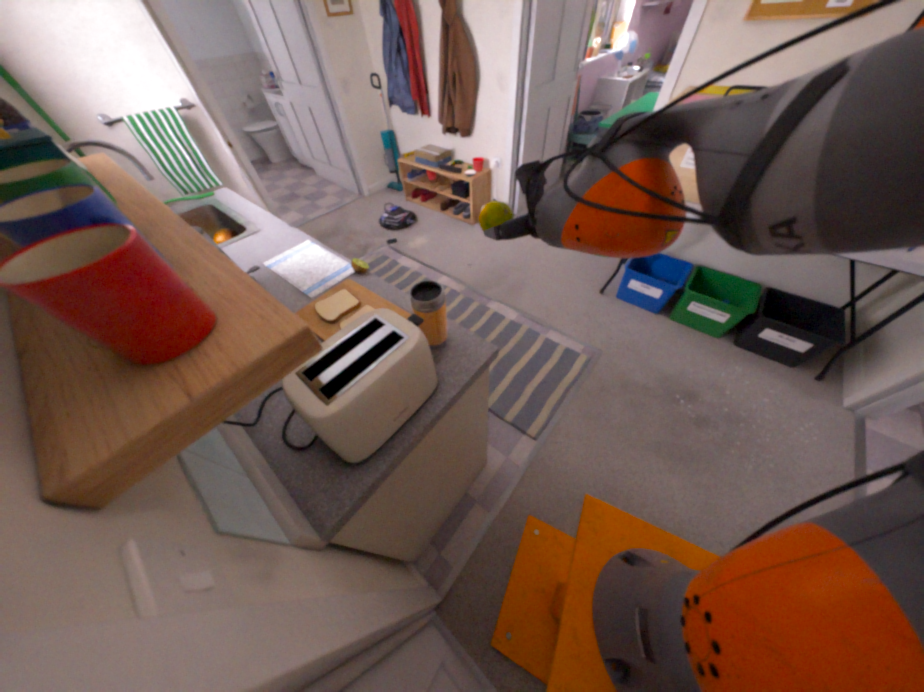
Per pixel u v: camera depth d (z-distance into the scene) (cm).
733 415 153.1
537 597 110.3
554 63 240.6
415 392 59.9
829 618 19.2
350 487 55.9
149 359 25.9
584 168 38.0
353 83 286.3
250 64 406.8
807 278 180.9
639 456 142.2
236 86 406.1
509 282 232.8
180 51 197.9
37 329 30.5
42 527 18.6
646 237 33.9
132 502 26.1
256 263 107.5
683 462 139.5
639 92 408.3
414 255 264.6
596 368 176.1
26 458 21.3
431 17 229.0
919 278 153.7
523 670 99.6
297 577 39.2
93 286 20.8
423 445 67.3
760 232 23.4
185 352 27.2
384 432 57.6
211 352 27.2
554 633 104.0
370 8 257.1
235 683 19.1
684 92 148.9
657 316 200.9
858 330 174.9
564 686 47.2
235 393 26.3
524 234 53.3
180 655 17.7
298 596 35.9
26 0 109.0
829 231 20.4
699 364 174.2
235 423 58.1
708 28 148.0
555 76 247.8
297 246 113.0
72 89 123.6
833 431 145.4
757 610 22.2
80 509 21.6
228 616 22.8
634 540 58.9
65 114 124.9
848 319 179.9
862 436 143.0
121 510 24.5
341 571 53.7
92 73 125.3
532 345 189.3
